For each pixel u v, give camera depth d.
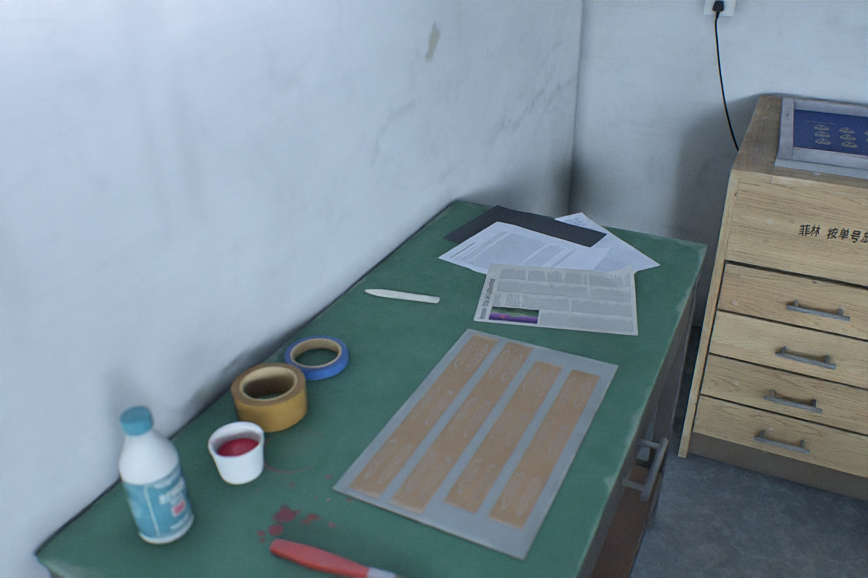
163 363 1.006
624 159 2.579
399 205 1.534
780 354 1.801
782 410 1.912
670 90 2.403
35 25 0.736
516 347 1.213
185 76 0.935
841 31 2.103
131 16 0.840
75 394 0.880
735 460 2.082
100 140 0.838
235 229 1.085
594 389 1.111
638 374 1.145
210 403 1.114
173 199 0.961
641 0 2.319
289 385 1.106
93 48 0.804
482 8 1.701
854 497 1.961
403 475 0.961
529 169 2.244
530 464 0.973
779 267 1.752
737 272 1.804
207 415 1.079
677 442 2.182
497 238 1.571
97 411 0.916
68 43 0.774
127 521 0.900
